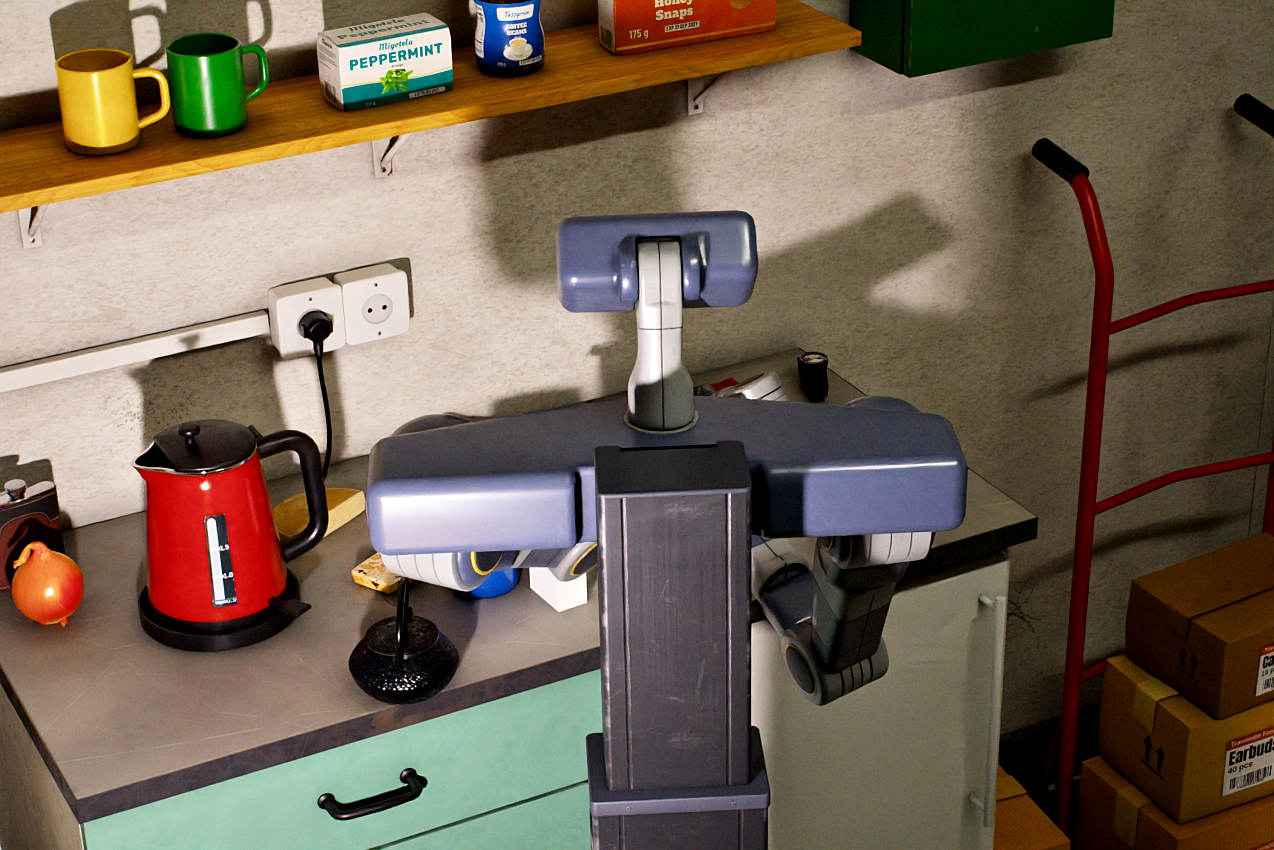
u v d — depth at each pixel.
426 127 2.786
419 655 2.637
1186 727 3.468
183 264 2.941
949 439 2.263
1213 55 3.564
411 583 2.879
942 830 3.179
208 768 2.571
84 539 2.987
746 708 2.238
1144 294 3.692
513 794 2.821
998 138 3.441
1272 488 3.688
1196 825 3.542
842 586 2.475
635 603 2.181
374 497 2.214
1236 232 3.729
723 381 3.307
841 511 2.241
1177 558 3.962
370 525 2.232
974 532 2.957
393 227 3.053
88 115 2.664
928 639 3.028
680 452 2.193
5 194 2.593
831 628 2.562
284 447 2.773
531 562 2.571
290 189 2.966
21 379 2.883
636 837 2.279
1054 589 3.859
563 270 2.230
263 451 2.762
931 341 3.535
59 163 2.670
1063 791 3.746
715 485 2.137
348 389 3.117
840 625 2.546
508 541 2.237
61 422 2.950
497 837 2.836
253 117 2.786
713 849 2.290
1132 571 3.925
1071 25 3.235
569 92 2.854
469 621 2.802
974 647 3.071
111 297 2.915
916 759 3.104
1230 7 3.542
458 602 2.839
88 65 2.717
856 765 3.058
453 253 3.108
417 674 2.628
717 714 2.239
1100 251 3.343
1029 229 3.535
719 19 2.982
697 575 2.171
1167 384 3.792
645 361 2.255
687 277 2.217
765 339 3.394
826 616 2.561
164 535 2.726
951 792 3.158
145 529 3.006
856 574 2.453
